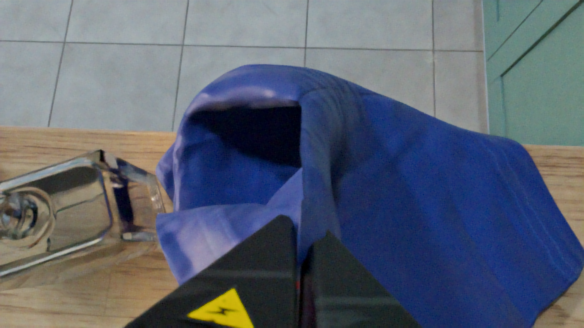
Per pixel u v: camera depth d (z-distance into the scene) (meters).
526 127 0.832
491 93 0.991
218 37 1.264
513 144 0.221
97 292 0.217
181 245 0.112
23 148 0.238
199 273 0.067
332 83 0.197
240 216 0.111
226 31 1.267
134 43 1.278
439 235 0.204
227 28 1.269
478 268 0.193
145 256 0.220
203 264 0.105
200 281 0.065
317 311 0.066
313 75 0.186
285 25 1.260
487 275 0.191
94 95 1.244
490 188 0.214
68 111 1.237
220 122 0.202
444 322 0.158
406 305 0.159
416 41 1.223
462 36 1.218
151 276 0.218
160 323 0.055
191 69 1.245
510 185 0.214
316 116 0.150
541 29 0.777
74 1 1.323
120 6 1.309
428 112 1.172
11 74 1.276
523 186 0.214
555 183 0.216
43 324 0.215
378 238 0.187
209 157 0.201
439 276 0.177
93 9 1.312
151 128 1.210
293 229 0.093
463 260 0.194
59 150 0.236
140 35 1.281
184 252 0.110
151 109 1.224
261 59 1.239
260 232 0.087
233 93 0.177
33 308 0.217
